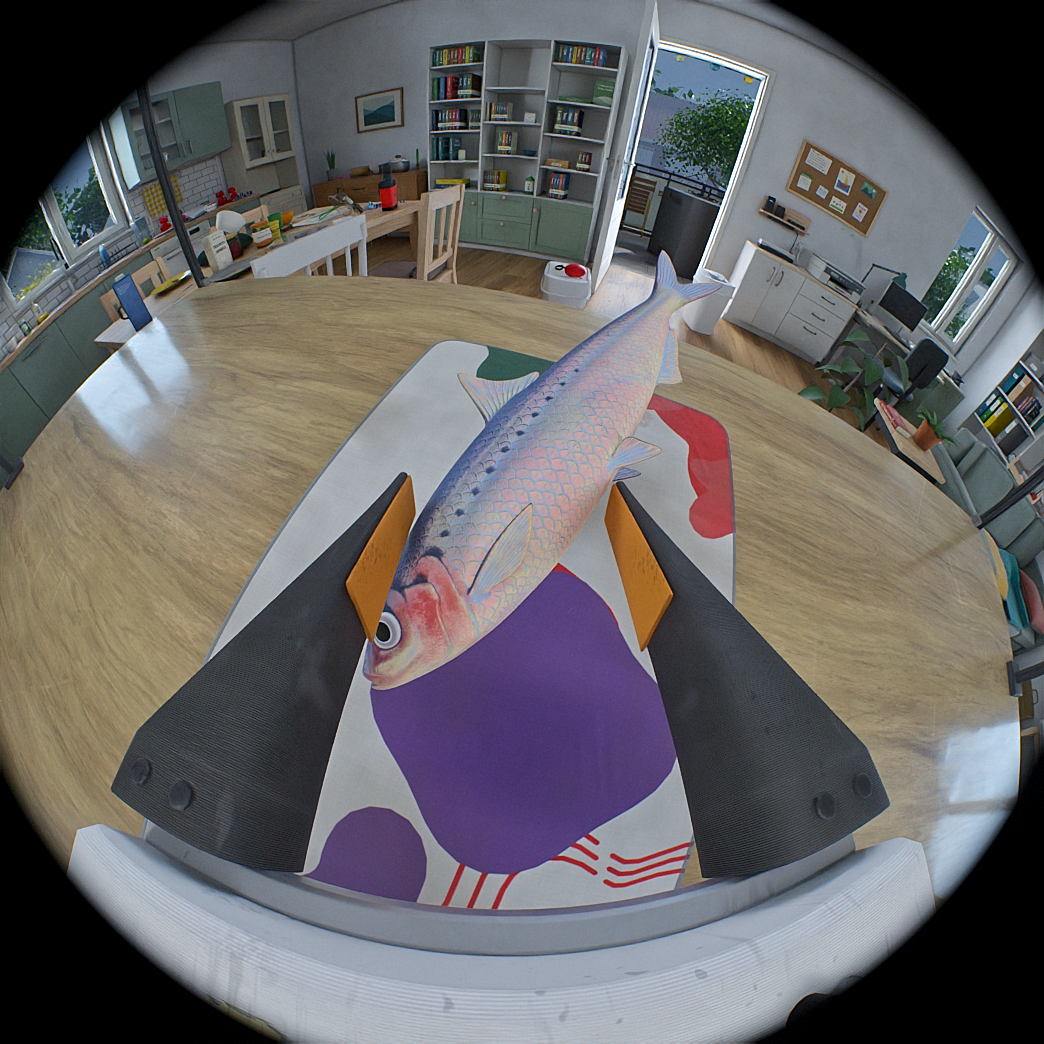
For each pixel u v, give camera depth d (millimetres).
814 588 228
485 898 115
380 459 257
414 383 307
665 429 302
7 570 135
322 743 50
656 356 124
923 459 903
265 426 272
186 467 242
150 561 191
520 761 159
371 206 1188
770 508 268
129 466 236
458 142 1962
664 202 2780
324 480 243
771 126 1134
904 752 144
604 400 113
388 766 151
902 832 103
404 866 121
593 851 133
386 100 1676
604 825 141
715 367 385
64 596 152
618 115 1554
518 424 115
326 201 2434
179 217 354
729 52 742
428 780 150
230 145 1271
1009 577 715
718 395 350
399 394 298
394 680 104
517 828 139
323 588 63
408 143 2099
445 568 102
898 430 963
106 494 215
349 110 1754
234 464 247
